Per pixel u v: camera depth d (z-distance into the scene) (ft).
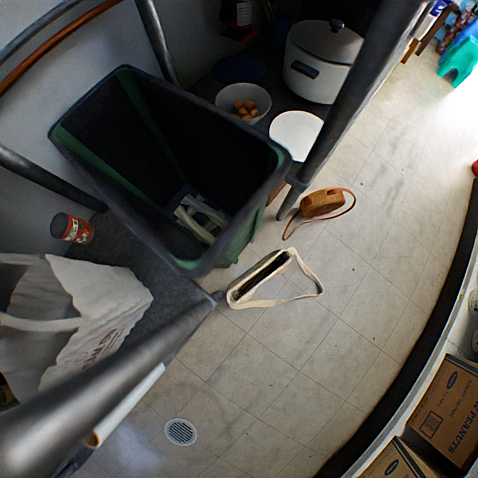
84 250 1.870
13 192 1.146
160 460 2.148
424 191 3.082
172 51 1.565
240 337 2.609
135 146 1.774
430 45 4.348
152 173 2.249
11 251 1.358
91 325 0.960
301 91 1.704
